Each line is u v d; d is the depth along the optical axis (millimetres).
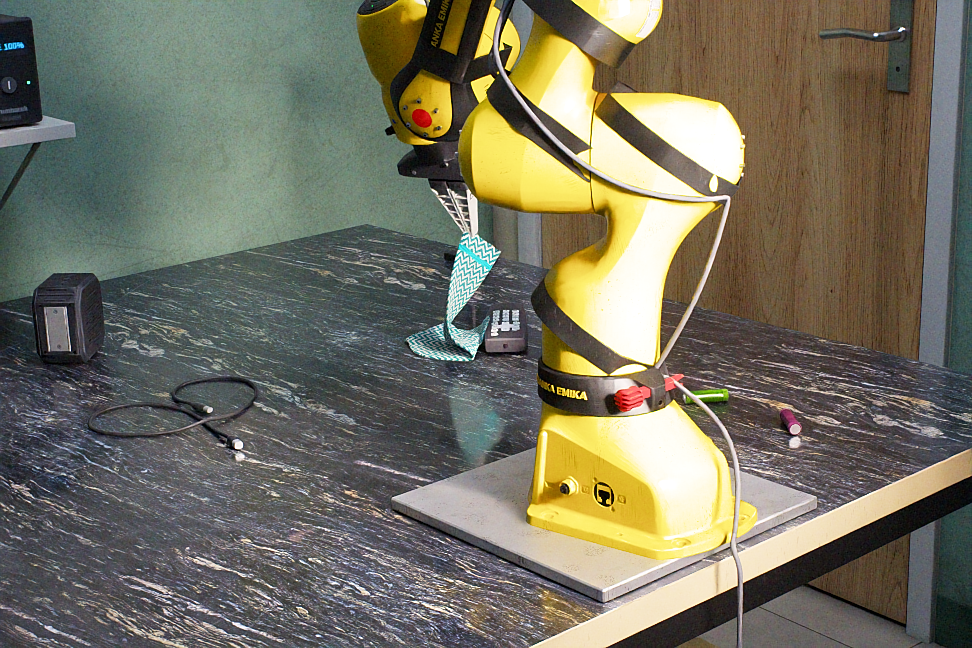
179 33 2984
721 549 1492
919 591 2819
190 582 1463
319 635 1359
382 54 1851
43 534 1575
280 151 3170
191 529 1576
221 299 2360
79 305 2053
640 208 1445
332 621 1383
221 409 1904
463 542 1528
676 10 3004
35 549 1542
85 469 1735
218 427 1846
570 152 1438
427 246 2627
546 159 1449
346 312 2277
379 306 2301
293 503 1629
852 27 2706
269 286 2420
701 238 3072
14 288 2884
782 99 2852
